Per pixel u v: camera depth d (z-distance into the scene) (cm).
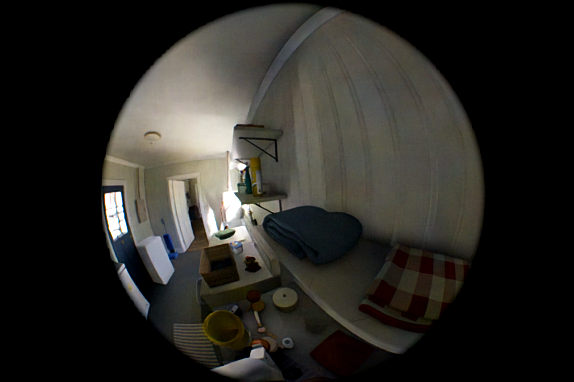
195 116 84.3
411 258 11.4
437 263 6.5
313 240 19.9
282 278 95.8
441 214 10.0
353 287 13.0
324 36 16.7
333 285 14.4
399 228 18.8
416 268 8.8
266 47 31.9
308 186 46.5
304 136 43.9
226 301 55.1
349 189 30.5
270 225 35.5
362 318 7.3
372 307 7.6
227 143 195.4
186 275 133.2
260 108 90.1
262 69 52.4
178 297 76.6
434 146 9.8
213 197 260.2
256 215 143.7
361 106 21.6
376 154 22.1
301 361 13.7
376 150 21.8
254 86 70.6
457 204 6.4
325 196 39.1
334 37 14.4
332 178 35.4
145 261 67.0
